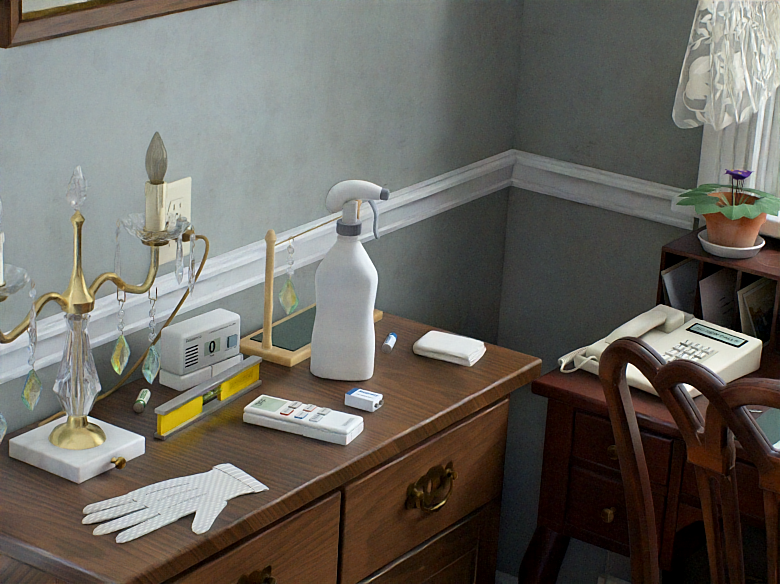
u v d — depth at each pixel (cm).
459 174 328.6
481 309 348.3
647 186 328.2
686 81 320.7
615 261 337.2
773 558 239.4
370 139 306.3
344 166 302.2
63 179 250.7
